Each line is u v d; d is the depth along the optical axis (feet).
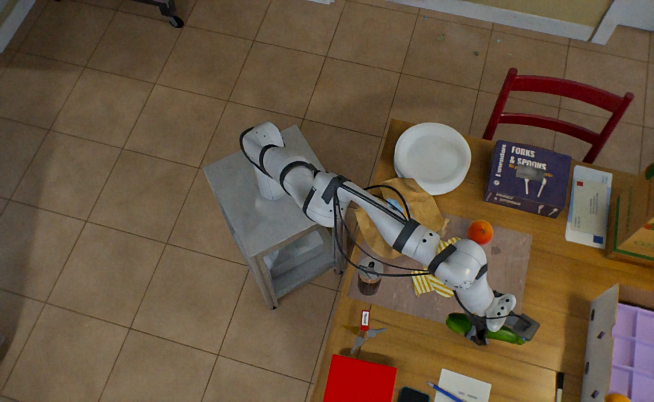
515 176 5.470
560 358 5.006
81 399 7.364
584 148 8.703
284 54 9.569
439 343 5.084
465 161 5.617
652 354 4.775
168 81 9.396
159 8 9.382
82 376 7.483
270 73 9.415
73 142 8.957
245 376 7.435
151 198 8.524
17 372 7.523
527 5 9.293
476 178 5.747
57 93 9.349
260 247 5.945
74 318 7.803
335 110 9.089
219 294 7.894
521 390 4.905
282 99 9.198
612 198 5.623
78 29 9.894
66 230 8.343
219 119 9.069
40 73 9.524
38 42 9.796
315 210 4.127
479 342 4.550
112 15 10.006
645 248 5.016
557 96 9.100
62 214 8.450
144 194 8.555
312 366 7.467
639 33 9.577
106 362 7.550
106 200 8.528
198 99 9.236
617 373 4.719
